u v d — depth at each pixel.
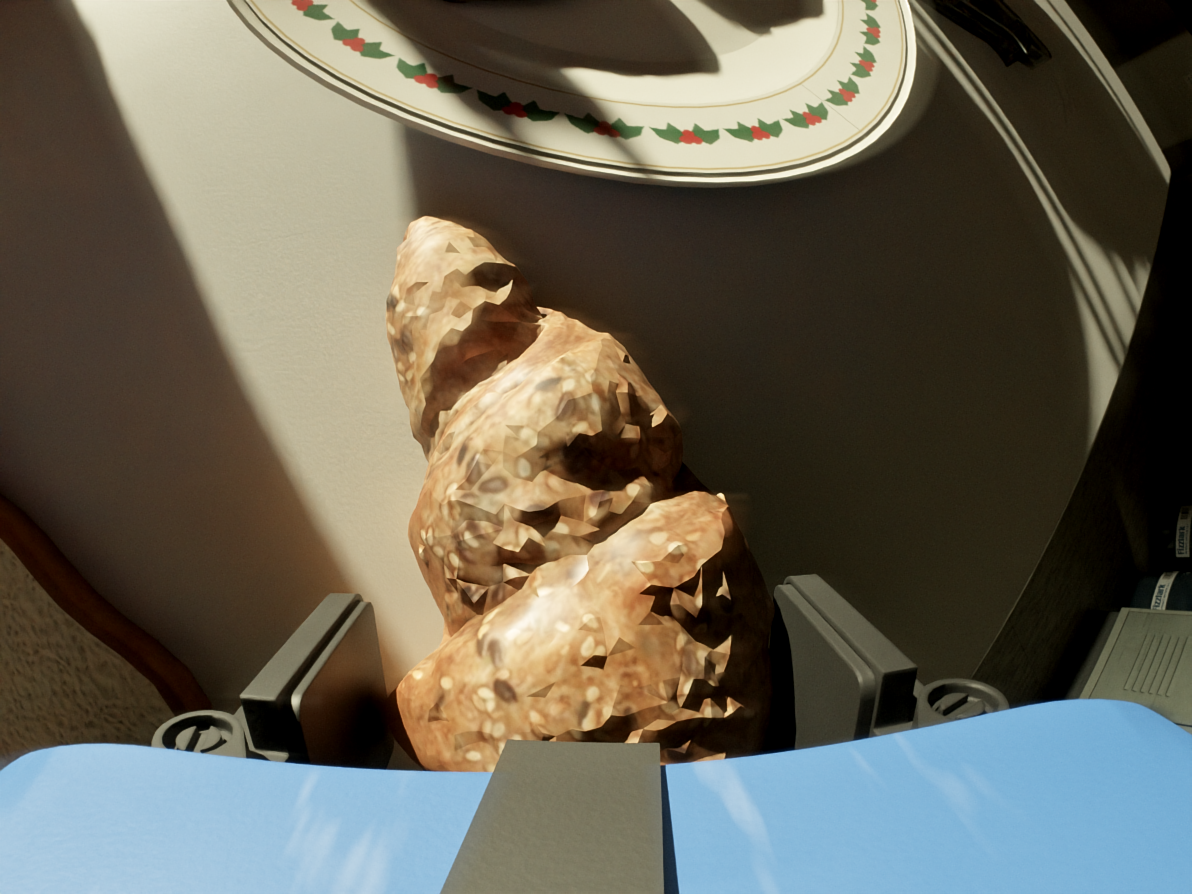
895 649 0.076
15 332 0.099
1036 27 0.214
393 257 0.124
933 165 0.170
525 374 0.095
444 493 0.094
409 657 0.120
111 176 0.107
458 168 0.129
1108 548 1.275
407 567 0.121
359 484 0.120
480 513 0.091
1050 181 0.193
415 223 0.107
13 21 0.095
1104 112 0.226
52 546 0.098
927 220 0.166
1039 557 0.171
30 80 0.099
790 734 0.098
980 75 0.187
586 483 0.091
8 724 0.083
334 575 0.117
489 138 0.114
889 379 0.156
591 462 0.091
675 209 0.142
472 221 0.129
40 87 0.100
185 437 0.111
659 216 0.141
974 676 1.097
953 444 0.161
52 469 0.101
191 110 0.113
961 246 0.170
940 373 0.162
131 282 0.108
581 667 0.083
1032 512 0.171
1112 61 1.301
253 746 0.070
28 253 0.101
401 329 0.102
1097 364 0.190
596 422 0.092
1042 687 1.168
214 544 0.111
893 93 0.146
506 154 0.114
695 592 0.088
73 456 0.103
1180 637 0.919
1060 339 0.183
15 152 0.098
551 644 0.083
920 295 0.162
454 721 0.085
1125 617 1.112
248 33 0.117
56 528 0.101
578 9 0.134
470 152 0.130
